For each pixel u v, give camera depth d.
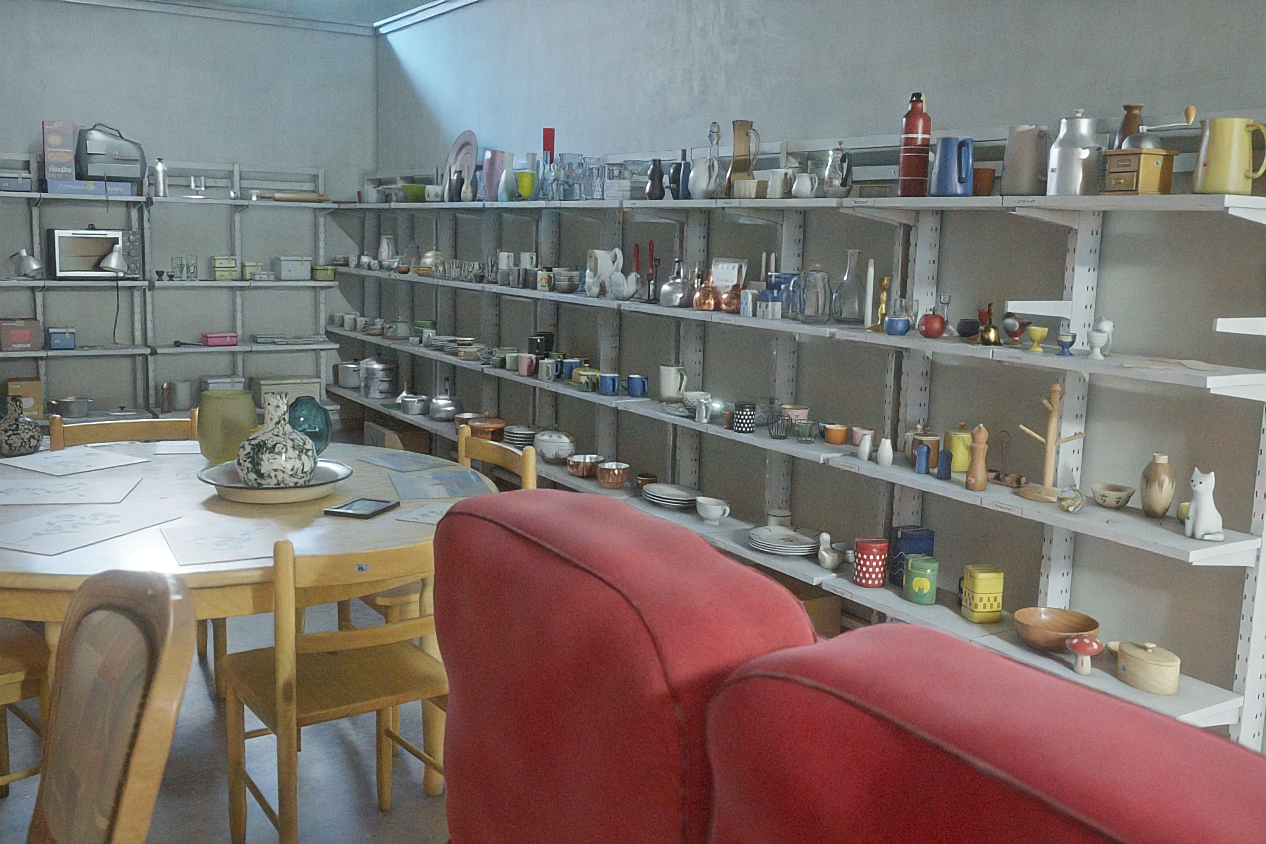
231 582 2.268
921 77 3.767
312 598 2.394
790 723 1.126
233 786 2.627
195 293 7.403
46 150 6.590
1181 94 3.021
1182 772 0.895
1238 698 2.848
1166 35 3.047
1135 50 3.124
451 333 6.943
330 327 7.687
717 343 4.770
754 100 4.486
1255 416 2.903
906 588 3.538
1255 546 2.792
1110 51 3.188
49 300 6.977
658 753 1.356
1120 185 2.827
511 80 6.173
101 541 2.436
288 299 7.712
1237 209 2.584
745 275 4.591
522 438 5.683
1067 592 3.383
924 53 3.751
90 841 1.318
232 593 2.310
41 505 2.723
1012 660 1.156
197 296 7.412
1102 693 1.073
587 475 5.147
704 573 1.452
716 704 1.239
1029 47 3.410
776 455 4.365
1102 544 3.294
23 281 6.550
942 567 3.806
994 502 3.118
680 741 1.339
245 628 4.110
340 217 7.815
